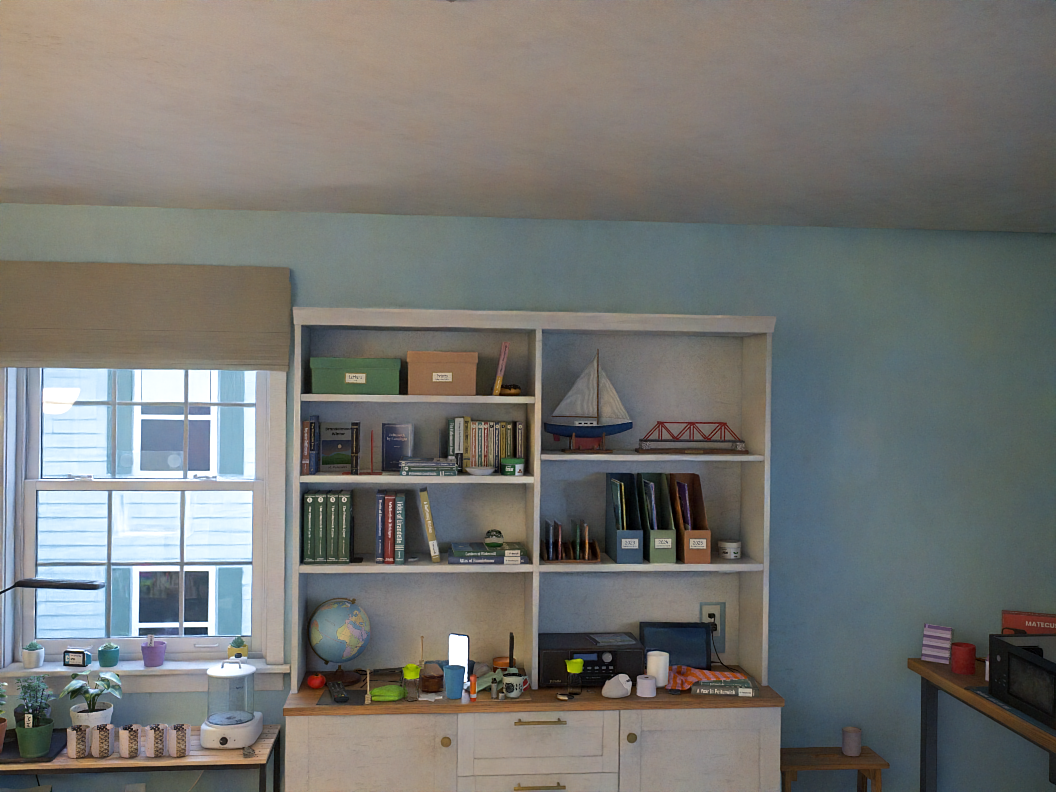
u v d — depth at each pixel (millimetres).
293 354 3849
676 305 3990
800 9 1758
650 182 3228
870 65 2053
